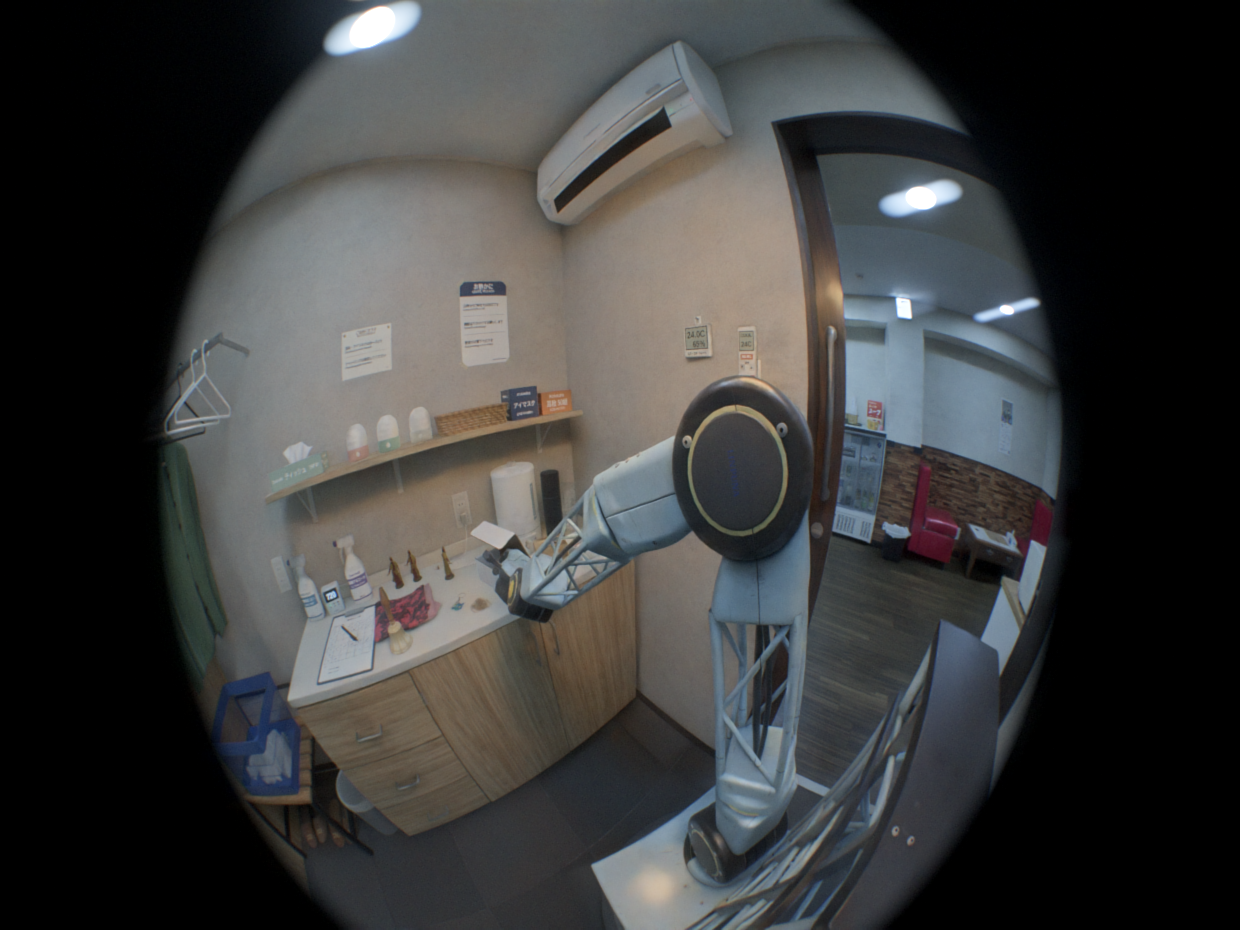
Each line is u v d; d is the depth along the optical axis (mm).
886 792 70
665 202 702
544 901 430
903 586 1504
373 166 458
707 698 969
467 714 677
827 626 1508
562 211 895
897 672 919
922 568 1560
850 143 275
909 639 1054
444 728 620
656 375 901
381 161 472
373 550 796
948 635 106
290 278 364
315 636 485
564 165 717
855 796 107
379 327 702
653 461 249
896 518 1906
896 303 1468
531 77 428
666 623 1085
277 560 469
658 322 847
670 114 445
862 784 113
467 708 677
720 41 261
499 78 392
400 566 869
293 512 534
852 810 97
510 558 646
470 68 305
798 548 171
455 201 766
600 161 663
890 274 1163
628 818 781
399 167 543
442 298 849
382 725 475
